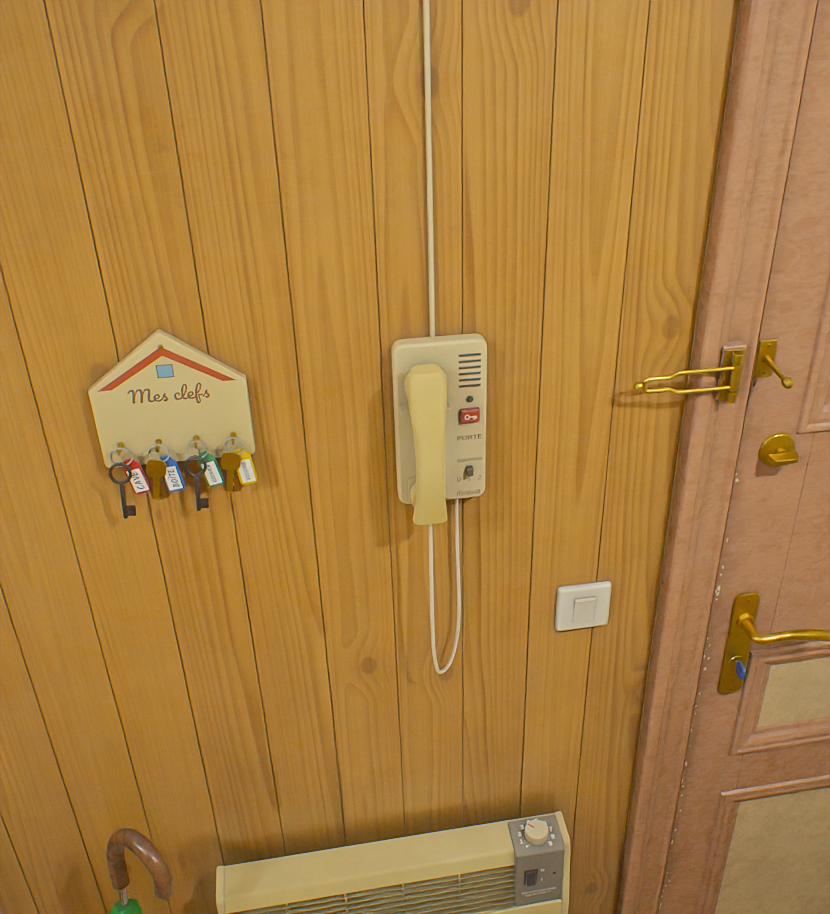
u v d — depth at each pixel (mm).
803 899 2022
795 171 1155
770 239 1179
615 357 1238
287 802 1555
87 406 1138
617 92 1063
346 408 1204
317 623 1374
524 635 1462
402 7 978
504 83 1036
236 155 1022
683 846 1828
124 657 1341
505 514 1336
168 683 1380
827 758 1769
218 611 1330
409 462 1238
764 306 1245
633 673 1550
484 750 1579
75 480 1185
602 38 1030
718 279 1175
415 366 1150
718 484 1365
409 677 1463
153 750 1442
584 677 1534
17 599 1259
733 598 1509
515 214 1114
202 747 1457
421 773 1579
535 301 1176
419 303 1149
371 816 1611
